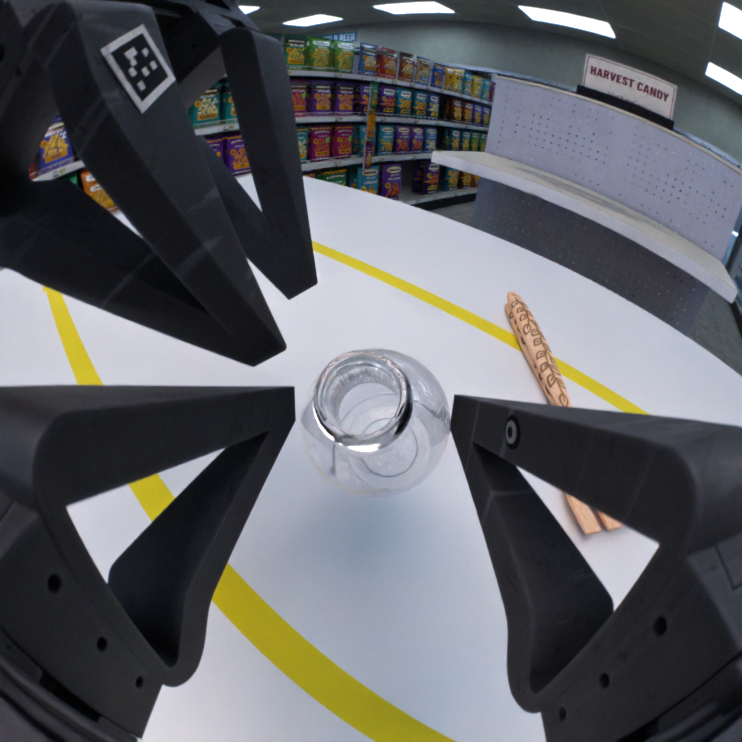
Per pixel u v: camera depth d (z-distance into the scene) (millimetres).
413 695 143
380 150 2279
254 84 70
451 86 2468
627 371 375
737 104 1899
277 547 208
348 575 199
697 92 2306
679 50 1718
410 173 3177
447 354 365
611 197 868
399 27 4727
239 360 78
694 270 562
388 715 133
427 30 4474
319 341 363
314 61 1573
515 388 336
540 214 1067
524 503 66
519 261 572
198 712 118
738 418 326
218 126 1397
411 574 202
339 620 177
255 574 192
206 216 51
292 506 231
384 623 177
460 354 367
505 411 64
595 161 847
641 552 206
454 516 235
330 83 1722
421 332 389
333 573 199
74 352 318
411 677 152
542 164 974
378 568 204
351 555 209
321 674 150
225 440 62
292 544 211
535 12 2682
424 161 2808
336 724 127
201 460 249
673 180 694
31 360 300
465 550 216
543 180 810
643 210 811
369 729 126
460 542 220
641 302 943
